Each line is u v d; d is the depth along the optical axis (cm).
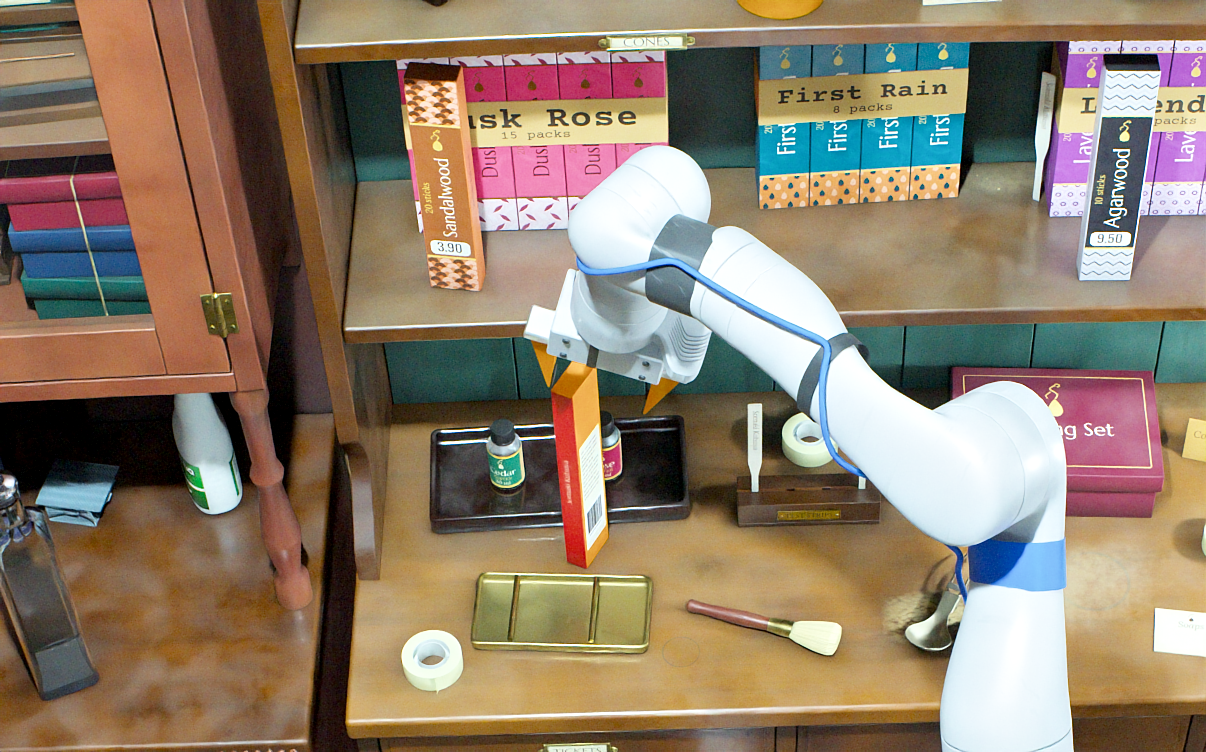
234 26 196.1
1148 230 218.6
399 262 218.0
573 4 190.1
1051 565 168.8
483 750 232.5
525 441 244.8
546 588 234.6
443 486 241.6
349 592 257.6
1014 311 213.4
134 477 244.2
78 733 226.4
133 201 191.4
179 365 206.5
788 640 230.9
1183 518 238.5
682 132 220.9
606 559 236.8
